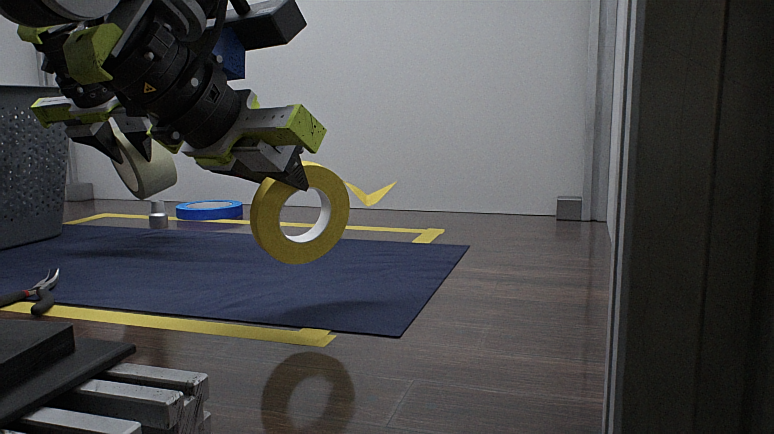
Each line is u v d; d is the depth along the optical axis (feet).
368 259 2.577
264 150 1.548
